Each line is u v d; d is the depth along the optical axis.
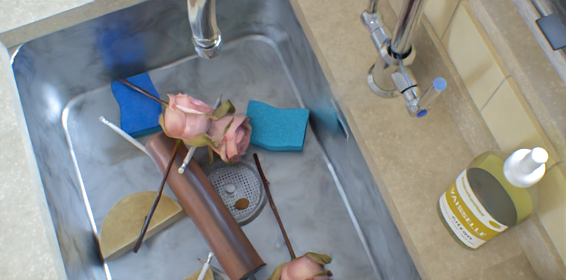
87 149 1.012
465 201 0.635
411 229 0.731
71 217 0.881
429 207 0.740
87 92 1.047
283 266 0.904
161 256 0.948
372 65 0.804
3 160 0.768
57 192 0.861
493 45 0.649
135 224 0.936
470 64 0.699
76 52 0.944
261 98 1.042
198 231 0.961
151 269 0.940
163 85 1.053
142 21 0.941
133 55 1.008
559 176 0.603
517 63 0.618
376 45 0.756
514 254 0.719
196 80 1.056
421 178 0.753
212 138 0.934
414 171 0.757
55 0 0.852
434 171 0.756
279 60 1.068
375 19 0.762
